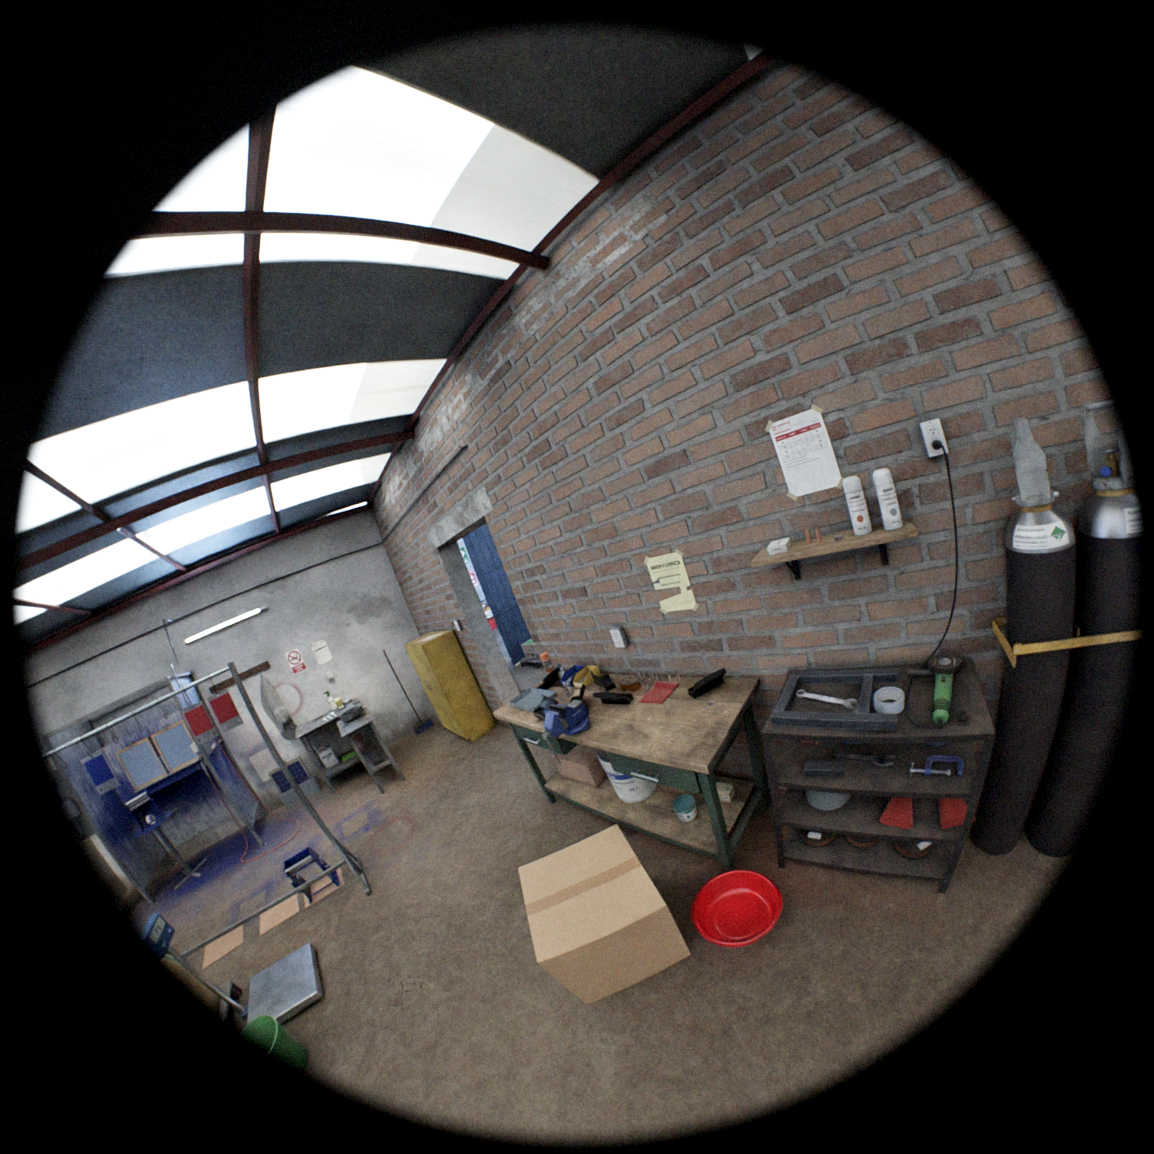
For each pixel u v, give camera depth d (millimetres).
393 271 1202
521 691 4879
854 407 925
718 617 1610
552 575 2338
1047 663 505
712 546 1508
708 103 593
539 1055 660
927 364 691
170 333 701
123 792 1661
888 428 870
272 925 1330
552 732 1619
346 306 1268
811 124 489
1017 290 383
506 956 1183
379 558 4700
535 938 907
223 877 1790
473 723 3818
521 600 2691
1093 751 383
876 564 1048
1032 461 471
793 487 1181
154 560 2122
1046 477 448
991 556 727
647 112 670
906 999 424
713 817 1257
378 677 4441
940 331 614
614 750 1467
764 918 1020
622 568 1908
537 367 1791
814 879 1085
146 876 1387
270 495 2608
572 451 1852
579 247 1320
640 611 1927
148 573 2211
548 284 1520
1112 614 345
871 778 907
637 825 1699
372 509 4678
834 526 1124
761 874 1153
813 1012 549
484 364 2065
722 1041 577
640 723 1574
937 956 483
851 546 947
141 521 1556
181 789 2274
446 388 2439
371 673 4383
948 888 667
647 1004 813
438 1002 923
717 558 1511
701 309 1133
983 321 502
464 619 3568
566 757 2286
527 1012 863
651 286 1208
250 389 1320
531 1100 482
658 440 1498
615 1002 854
